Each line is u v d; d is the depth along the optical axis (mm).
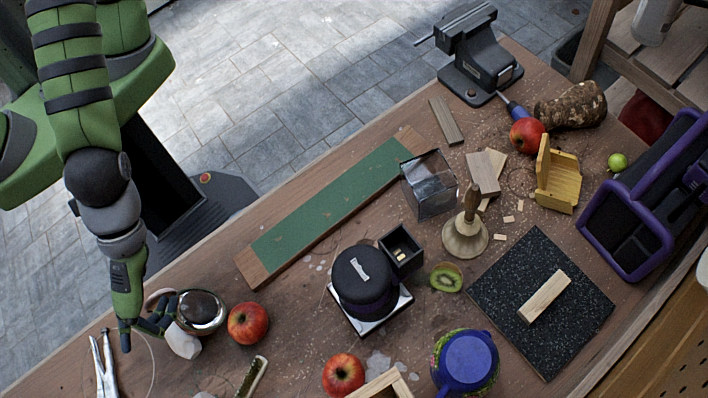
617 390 410
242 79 2298
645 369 385
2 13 673
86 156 414
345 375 588
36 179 777
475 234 667
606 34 823
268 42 2424
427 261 711
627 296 628
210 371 667
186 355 643
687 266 547
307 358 660
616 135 776
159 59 867
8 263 1940
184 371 672
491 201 747
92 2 394
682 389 215
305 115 2099
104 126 419
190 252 782
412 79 2123
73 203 497
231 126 2137
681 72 772
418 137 810
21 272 1899
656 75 779
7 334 1734
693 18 848
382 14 2409
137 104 864
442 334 650
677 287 547
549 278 649
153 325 548
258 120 2129
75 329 1707
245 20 2572
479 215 738
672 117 878
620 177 573
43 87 385
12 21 701
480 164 745
